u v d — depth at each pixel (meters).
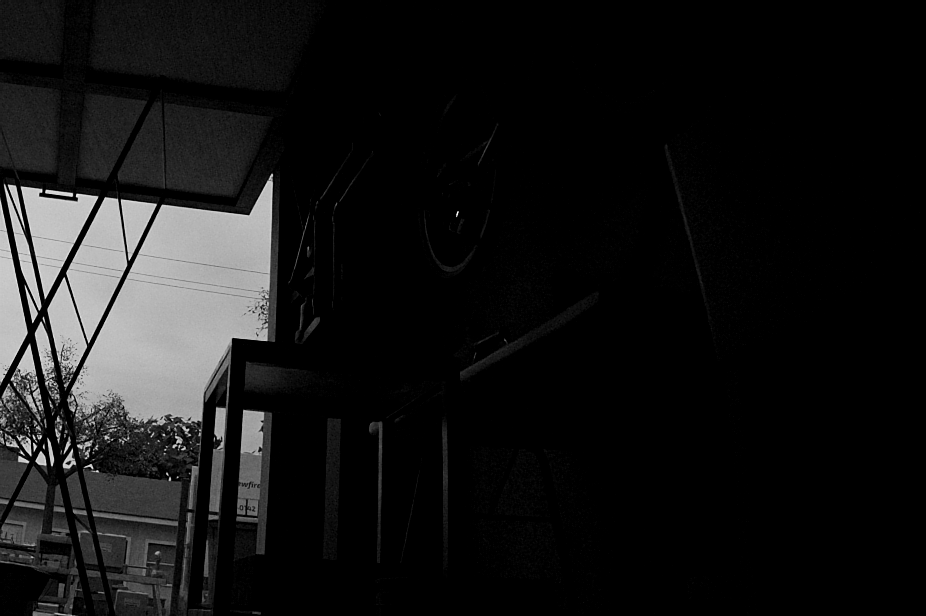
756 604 0.943
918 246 0.788
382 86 1.928
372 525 2.530
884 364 1.049
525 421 2.144
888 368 1.063
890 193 0.834
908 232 0.804
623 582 1.271
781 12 1.781
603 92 1.960
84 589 1.572
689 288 2.009
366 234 2.967
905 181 0.814
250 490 12.478
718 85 1.993
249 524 7.325
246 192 4.296
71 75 3.579
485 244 2.259
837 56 0.929
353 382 2.036
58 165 4.294
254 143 3.949
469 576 2.902
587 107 2.629
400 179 2.356
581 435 2.245
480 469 2.986
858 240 0.876
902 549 1.235
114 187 4.475
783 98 1.021
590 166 2.571
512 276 2.993
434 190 3.846
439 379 1.835
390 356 1.847
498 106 2.447
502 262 3.087
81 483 2.229
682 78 1.645
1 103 3.924
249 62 3.409
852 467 1.395
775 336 0.997
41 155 4.311
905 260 0.804
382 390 2.076
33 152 4.294
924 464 1.231
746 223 1.075
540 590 1.258
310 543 3.228
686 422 1.930
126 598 10.051
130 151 4.161
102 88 3.634
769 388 1.668
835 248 0.911
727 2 1.537
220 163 4.153
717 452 1.374
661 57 2.254
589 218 2.538
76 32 3.316
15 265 1.894
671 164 1.255
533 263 2.854
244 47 3.328
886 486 1.304
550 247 2.754
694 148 1.201
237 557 7.236
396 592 1.324
